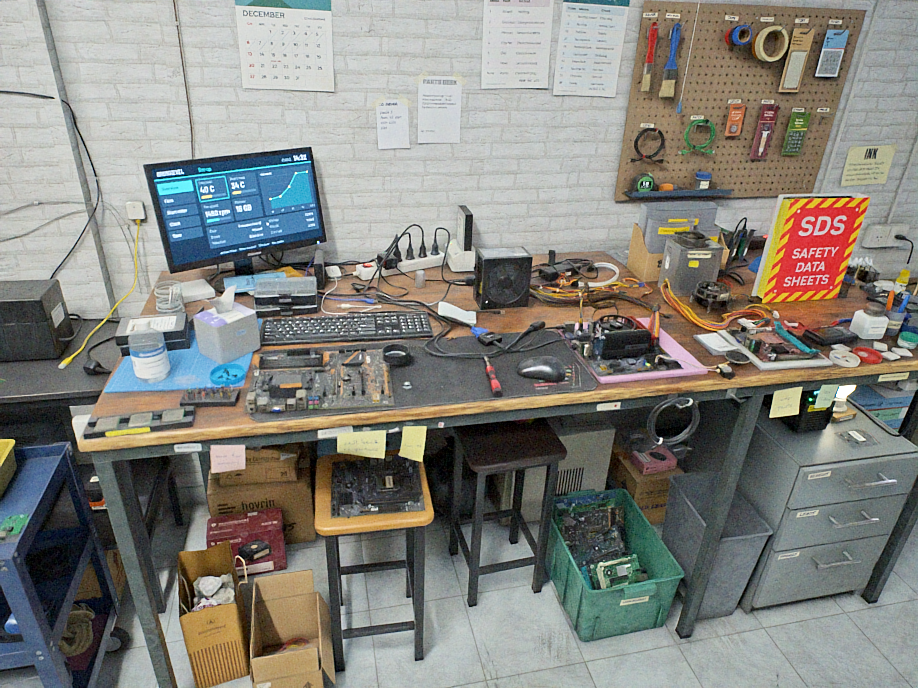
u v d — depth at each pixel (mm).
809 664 1894
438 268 2050
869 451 1832
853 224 1829
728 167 2207
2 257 1796
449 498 2278
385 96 1877
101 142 1771
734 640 1957
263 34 1734
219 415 1290
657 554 2008
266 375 1410
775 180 2272
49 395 1556
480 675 1825
